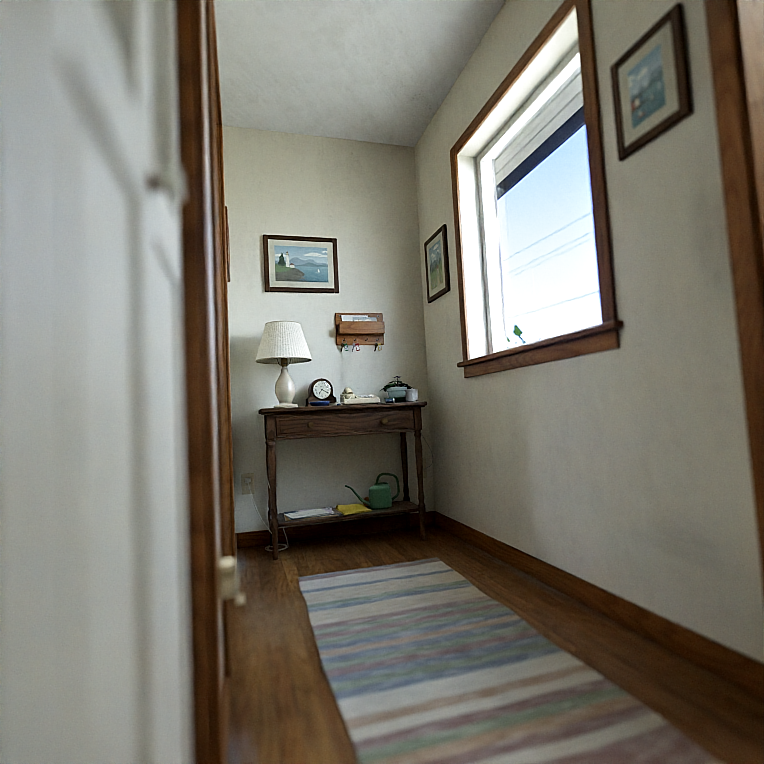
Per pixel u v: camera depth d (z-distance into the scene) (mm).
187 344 812
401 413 2628
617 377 1499
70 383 290
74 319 295
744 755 931
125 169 429
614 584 1538
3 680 188
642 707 1084
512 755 955
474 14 2104
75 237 300
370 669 1305
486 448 2322
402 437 2889
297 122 2807
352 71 2415
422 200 3020
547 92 1997
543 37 1777
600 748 962
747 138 1097
